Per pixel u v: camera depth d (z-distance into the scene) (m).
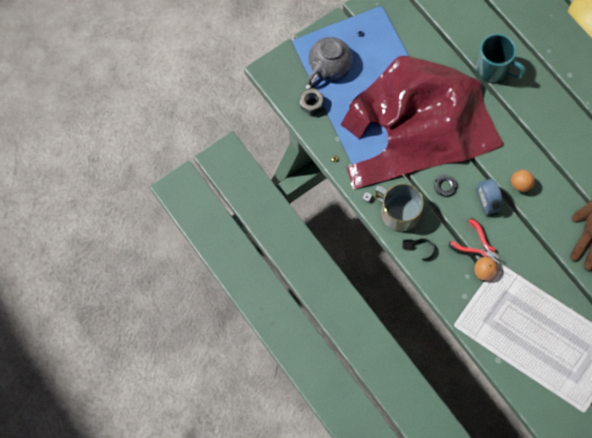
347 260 3.121
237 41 3.363
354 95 2.498
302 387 2.568
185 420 2.972
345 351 2.596
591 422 2.244
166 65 3.338
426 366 3.014
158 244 3.143
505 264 2.362
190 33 3.374
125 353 3.037
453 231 2.401
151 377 3.013
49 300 3.091
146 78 3.324
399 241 2.383
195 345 3.042
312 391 2.564
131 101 3.298
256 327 2.618
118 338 3.051
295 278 2.658
